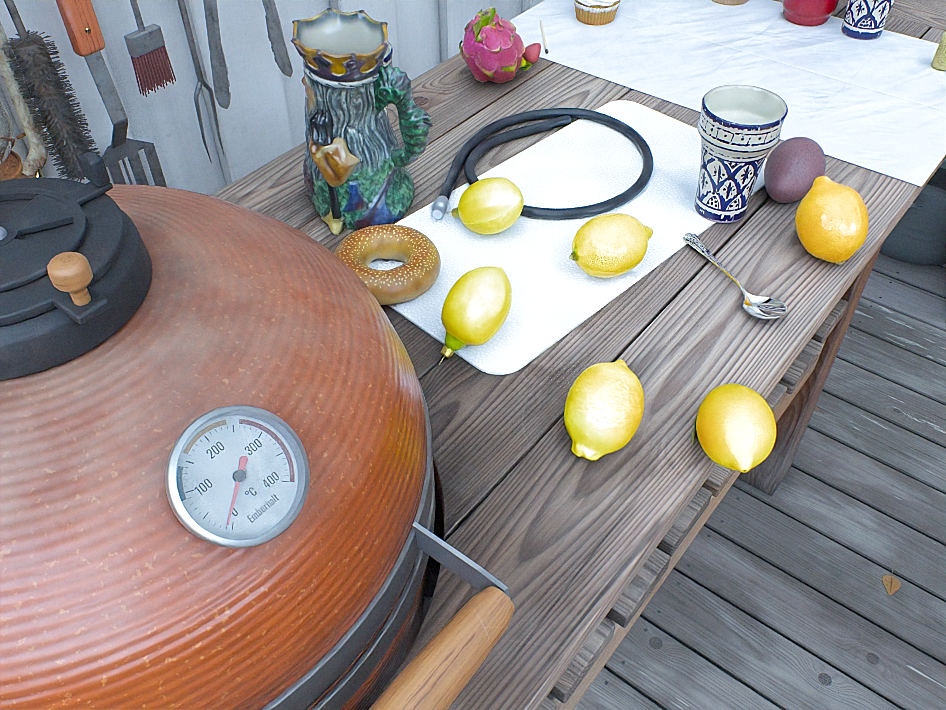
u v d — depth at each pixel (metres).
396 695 0.447
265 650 0.439
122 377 0.435
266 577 0.430
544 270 0.839
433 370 0.748
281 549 0.436
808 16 1.207
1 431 0.412
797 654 1.510
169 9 1.031
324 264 0.564
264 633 0.435
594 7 1.207
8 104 0.926
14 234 0.445
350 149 0.840
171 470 0.397
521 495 0.654
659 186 0.940
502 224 0.843
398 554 0.518
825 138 1.012
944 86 1.097
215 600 0.416
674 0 1.289
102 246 0.446
